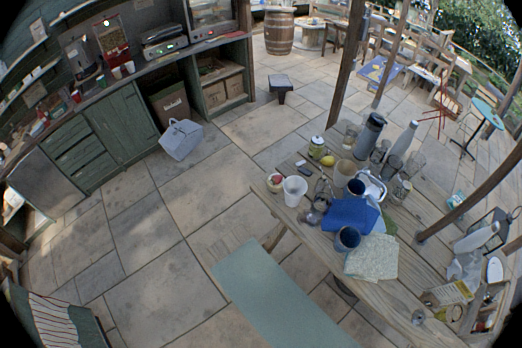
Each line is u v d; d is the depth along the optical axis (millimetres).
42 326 329
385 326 957
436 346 360
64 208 1424
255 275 879
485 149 1991
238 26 1805
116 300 1065
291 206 772
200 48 1585
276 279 865
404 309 494
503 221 397
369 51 4006
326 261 640
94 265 1211
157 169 1856
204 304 1127
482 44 3737
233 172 1818
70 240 1316
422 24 4238
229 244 979
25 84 833
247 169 1836
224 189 1706
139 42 1502
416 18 4185
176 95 1875
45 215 1259
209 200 1639
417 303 496
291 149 1982
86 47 1085
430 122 2314
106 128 1419
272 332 707
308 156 926
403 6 1356
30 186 1019
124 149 1669
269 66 3217
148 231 1450
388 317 488
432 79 2344
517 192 1428
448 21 4741
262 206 1601
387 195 795
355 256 593
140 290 1146
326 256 652
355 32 1032
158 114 1869
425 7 5006
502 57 3223
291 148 1991
